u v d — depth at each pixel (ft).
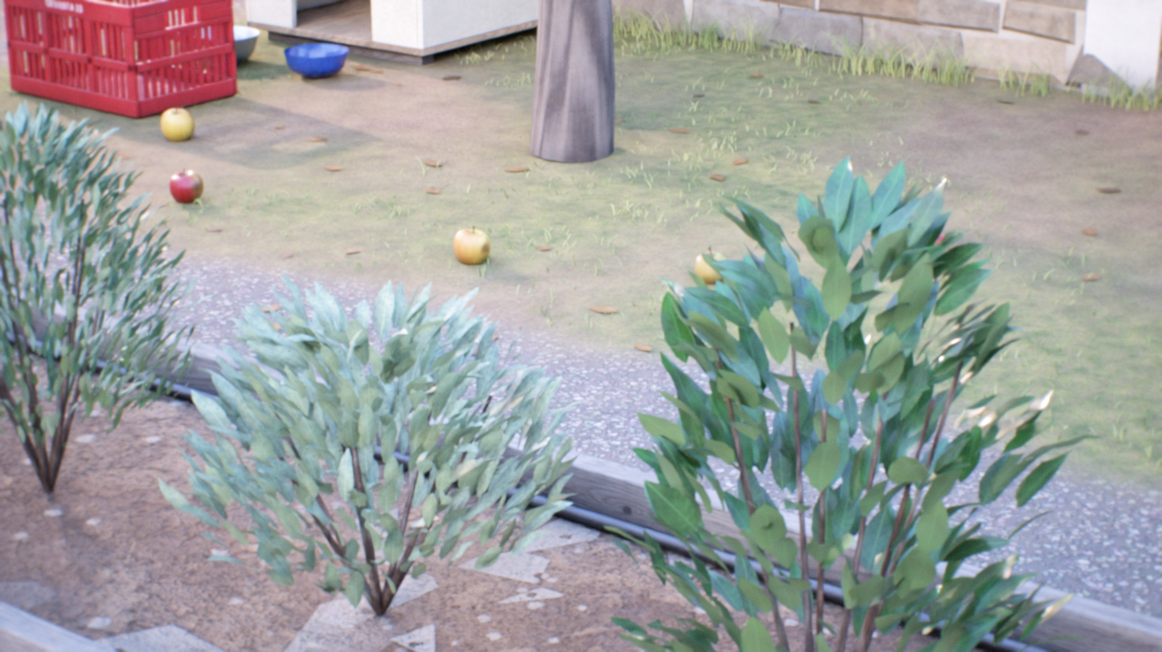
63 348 6.936
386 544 6.197
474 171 14.976
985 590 5.746
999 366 11.211
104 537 7.285
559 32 14.998
